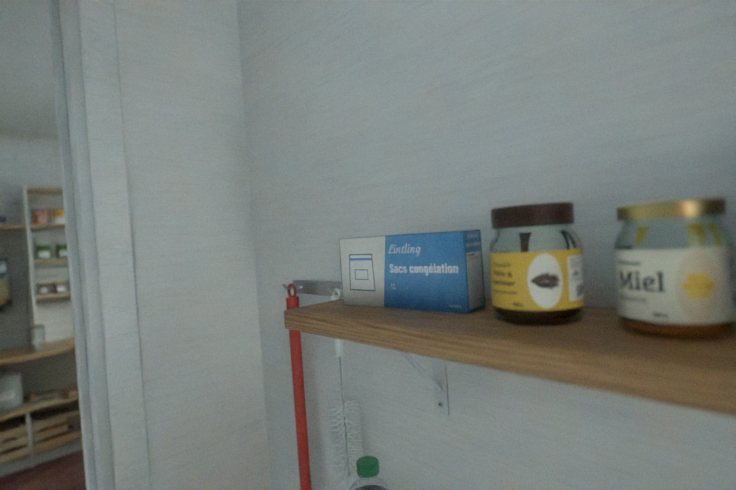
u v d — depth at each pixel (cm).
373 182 68.2
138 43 81.4
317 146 78.0
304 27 78.6
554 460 49.7
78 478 291.3
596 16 43.6
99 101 75.5
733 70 36.3
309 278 82.3
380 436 70.7
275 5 84.9
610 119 43.3
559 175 47.3
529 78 49.0
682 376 25.5
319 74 76.3
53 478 293.6
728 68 36.6
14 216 341.0
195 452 86.4
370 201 69.0
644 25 40.7
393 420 68.3
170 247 84.3
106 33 76.6
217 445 89.7
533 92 48.8
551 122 47.6
